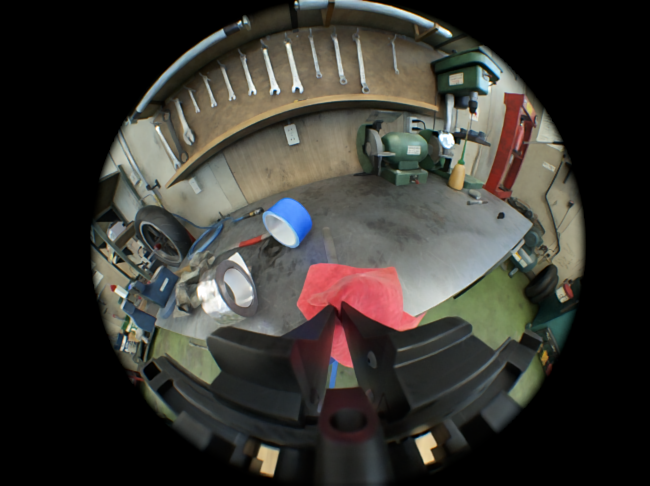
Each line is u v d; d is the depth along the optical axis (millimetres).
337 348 90
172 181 234
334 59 175
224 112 224
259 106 264
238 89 180
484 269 142
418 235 230
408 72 202
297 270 219
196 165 295
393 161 382
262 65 139
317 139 439
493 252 156
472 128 367
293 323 153
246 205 570
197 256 235
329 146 472
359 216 304
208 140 272
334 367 545
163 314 134
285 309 170
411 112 361
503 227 189
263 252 269
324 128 409
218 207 521
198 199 441
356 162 546
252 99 233
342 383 541
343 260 220
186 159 253
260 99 244
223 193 482
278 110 242
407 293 158
